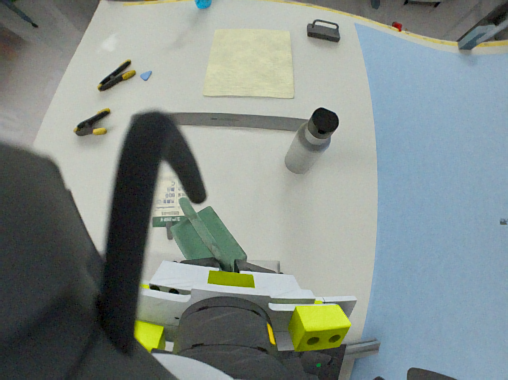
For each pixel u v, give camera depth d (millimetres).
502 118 604
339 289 477
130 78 582
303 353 392
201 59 596
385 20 1837
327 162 538
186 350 70
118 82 580
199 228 190
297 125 551
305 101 572
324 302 137
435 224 512
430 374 422
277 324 112
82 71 595
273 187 522
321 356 390
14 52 1618
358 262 490
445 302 464
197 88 573
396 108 582
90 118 528
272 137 547
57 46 1657
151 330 98
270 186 522
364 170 537
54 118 554
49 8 1753
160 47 610
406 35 675
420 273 484
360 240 501
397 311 462
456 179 544
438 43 676
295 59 604
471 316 457
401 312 461
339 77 595
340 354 399
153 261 478
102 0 679
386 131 563
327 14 669
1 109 1484
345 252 495
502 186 545
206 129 548
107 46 620
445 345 439
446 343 441
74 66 601
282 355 399
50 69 1594
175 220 499
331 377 384
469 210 524
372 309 465
